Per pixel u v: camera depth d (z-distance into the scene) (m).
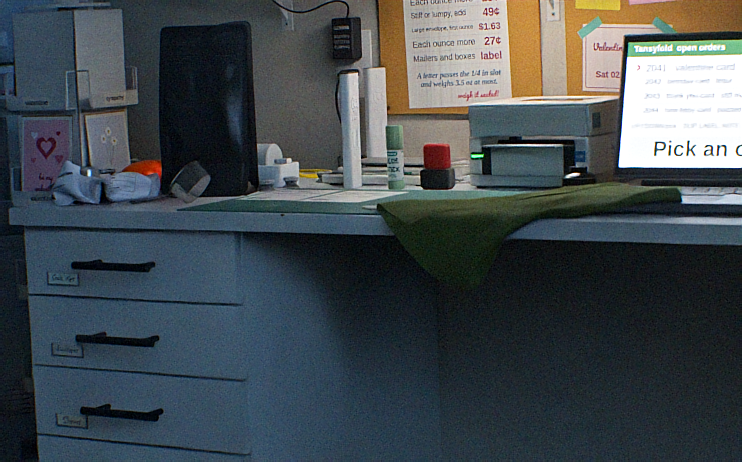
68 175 2.739
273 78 3.240
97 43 3.130
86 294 2.732
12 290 3.952
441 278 2.401
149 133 3.386
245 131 2.797
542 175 2.717
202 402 2.650
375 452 2.948
